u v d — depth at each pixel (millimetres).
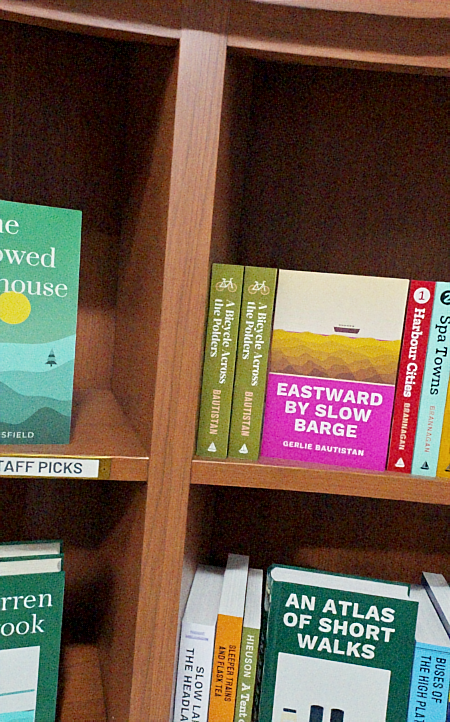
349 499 909
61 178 832
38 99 809
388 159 845
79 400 803
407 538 906
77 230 566
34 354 572
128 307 756
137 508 617
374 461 597
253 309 576
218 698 628
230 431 593
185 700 628
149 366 593
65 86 817
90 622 938
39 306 566
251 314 577
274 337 594
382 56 531
